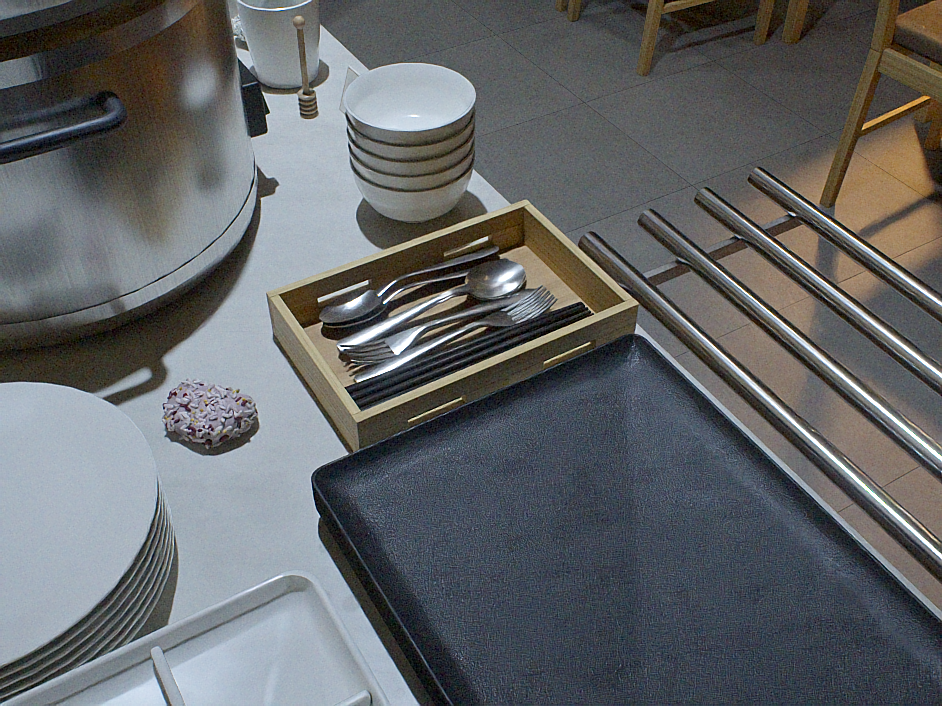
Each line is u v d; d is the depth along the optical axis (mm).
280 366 836
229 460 764
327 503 680
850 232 972
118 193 774
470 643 621
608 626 629
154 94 757
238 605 554
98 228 780
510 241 937
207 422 762
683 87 2852
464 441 736
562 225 2397
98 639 604
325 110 1120
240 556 703
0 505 661
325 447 774
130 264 816
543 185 2512
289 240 955
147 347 851
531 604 640
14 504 661
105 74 717
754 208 2447
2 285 780
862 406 820
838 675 606
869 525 1783
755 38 3024
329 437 781
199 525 722
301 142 1074
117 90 730
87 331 835
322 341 848
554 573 657
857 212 2437
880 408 810
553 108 2770
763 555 667
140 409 801
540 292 878
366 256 866
